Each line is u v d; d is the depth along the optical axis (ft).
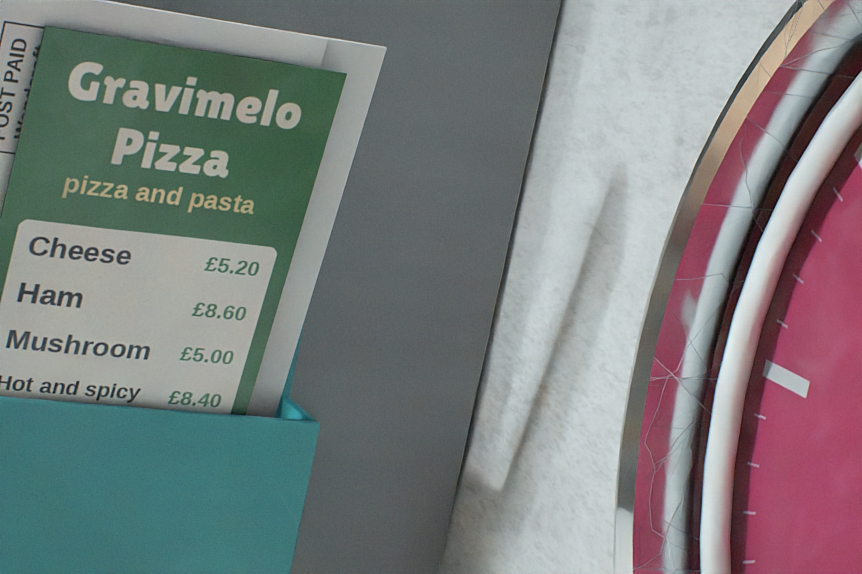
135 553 2.260
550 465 2.353
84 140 2.056
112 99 2.046
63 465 2.198
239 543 2.310
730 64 2.107
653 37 2.245
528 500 2.390
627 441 1.850
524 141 2.449
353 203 2.378
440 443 2.509
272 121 2.125
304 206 2.187
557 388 2.356
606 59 2.331
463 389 2.503
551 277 2.394
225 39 2.071
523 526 2.394
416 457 2.500
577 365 2.321
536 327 2.414
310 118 2.139
